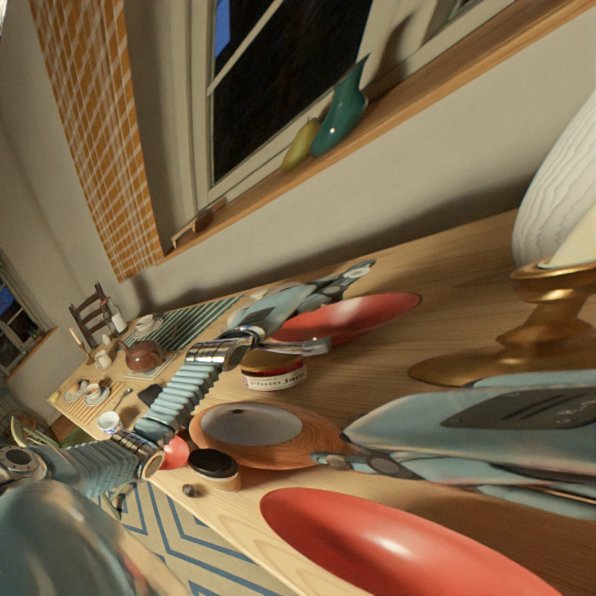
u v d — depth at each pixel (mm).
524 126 650
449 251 491
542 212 346
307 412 365
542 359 339
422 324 430
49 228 1706
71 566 56
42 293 1852
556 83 621
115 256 1298
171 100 995
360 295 517
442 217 744
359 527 305
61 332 2044
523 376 187
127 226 1129
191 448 490
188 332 779
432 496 313
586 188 328
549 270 292
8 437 1757
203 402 549
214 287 1142
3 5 362
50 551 60
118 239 1204
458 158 690
